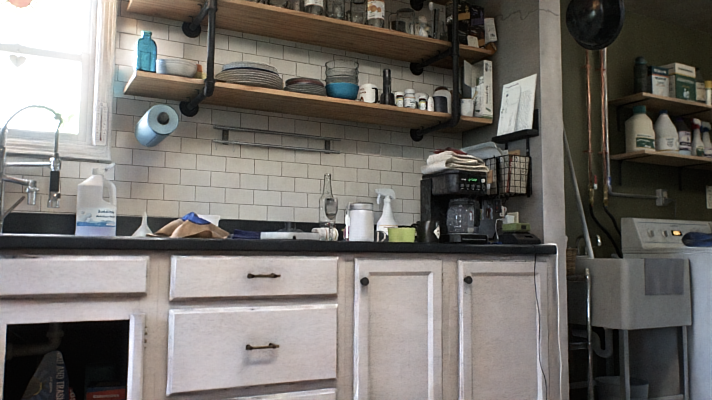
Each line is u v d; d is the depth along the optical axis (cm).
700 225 380.1
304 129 284.7
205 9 240.6
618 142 381.8
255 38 276.9
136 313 187.6
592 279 311.6
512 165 275.9
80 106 247.5
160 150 254.1
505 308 252.1
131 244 185.6
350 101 262.4
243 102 260.3
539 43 280.3
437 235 251.2
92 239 180.8
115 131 246.5
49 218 231.1
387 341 225.7
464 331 240.7
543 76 279.4
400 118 288.4
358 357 218.8
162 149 254.5
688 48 421.3
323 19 259.5
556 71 283.4
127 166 247.6
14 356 200.3
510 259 256.7
